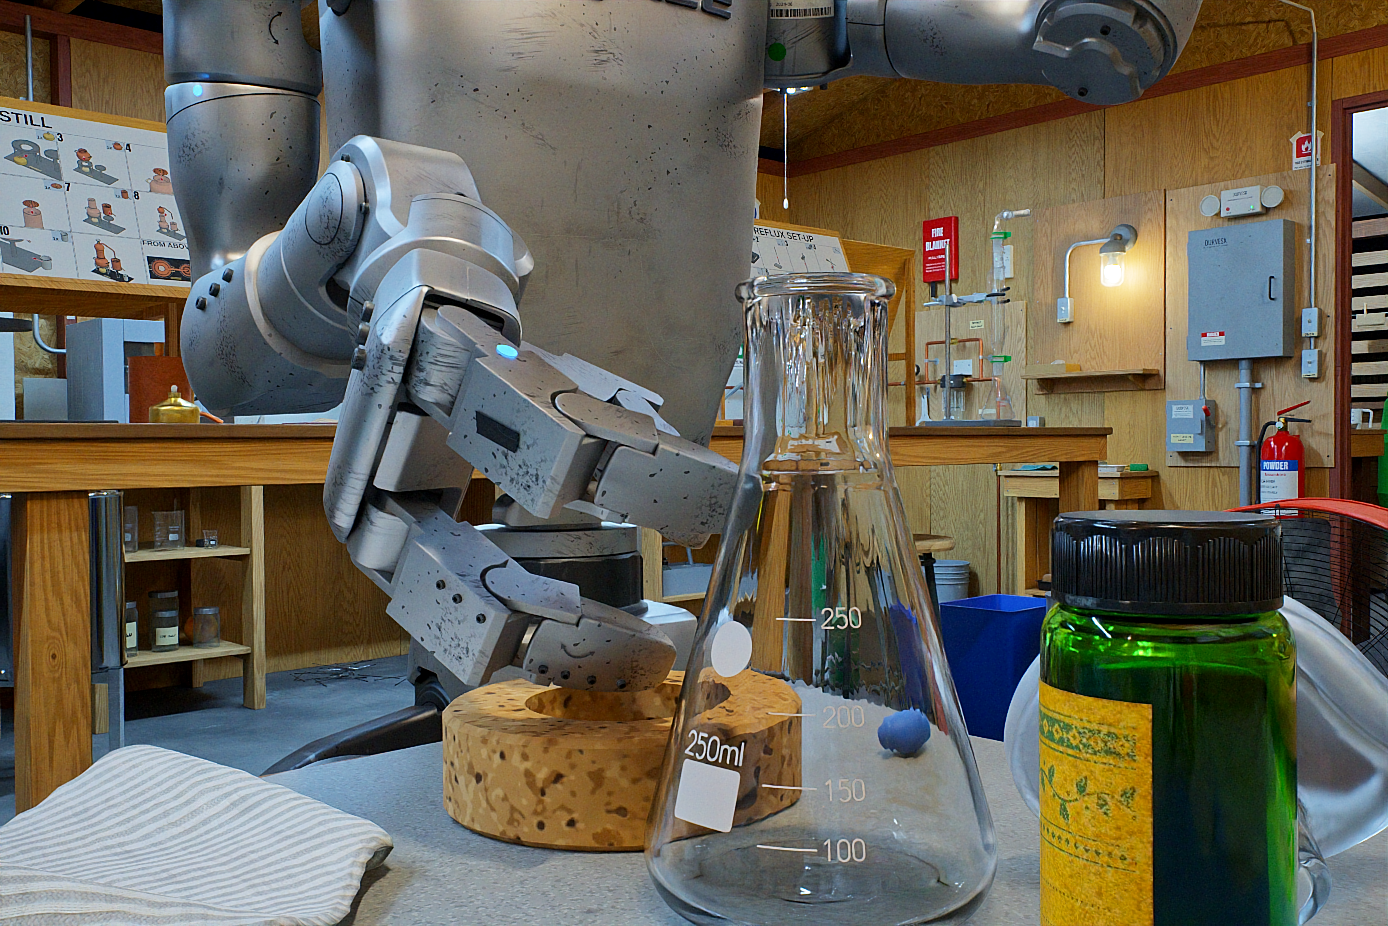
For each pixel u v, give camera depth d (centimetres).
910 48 65.1
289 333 51.2
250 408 57.1
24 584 155.8
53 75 432.1
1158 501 518.1
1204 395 497.6
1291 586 198.4
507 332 34.8
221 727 387.3
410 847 35.0
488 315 35.0
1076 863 17.2
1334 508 190.6
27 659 155.4
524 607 34.1
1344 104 463.2
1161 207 513.6
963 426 294.1
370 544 36.1
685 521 33.3
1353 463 517.7
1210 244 488.7
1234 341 482.5
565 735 35.0
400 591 35.1
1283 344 470.0
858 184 631.1
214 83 55.1
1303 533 204.9
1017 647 352.8
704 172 61.4
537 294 57.4
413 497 36.2
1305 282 473.0
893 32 65.0
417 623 34.9
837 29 68.6
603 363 59.2
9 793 316.7
